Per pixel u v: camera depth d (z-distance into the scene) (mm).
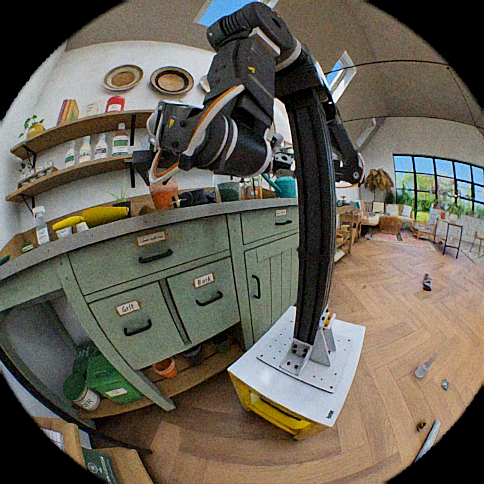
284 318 528
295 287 891
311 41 615
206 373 577
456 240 1608
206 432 336
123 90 437
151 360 379
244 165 143
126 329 321
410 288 998
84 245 224
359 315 952
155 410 401
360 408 314
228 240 520
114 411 241
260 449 251
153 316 383
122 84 403
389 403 247
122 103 418
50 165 261
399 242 2317
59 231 373
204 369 601
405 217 2988
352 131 2805
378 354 569
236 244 544
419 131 1848
